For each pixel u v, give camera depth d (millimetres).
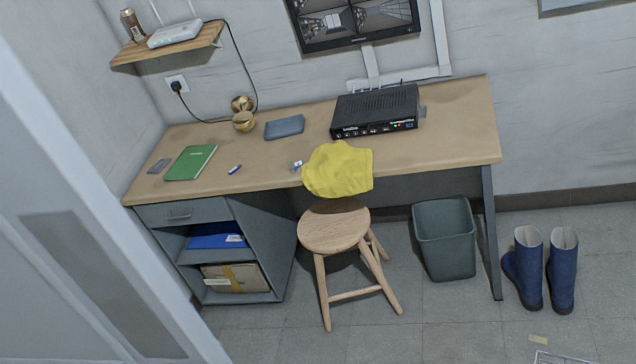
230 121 2200
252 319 2298
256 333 2233
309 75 2058
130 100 2108
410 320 2069
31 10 1670
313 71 2043
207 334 797
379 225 2530
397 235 2445
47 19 1731
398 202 2441
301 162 1813
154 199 1914
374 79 1998
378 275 1998
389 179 2355
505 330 1922
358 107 1896
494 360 1845
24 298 765
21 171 568
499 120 2063
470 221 2041
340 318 2171
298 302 2300
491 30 1825
